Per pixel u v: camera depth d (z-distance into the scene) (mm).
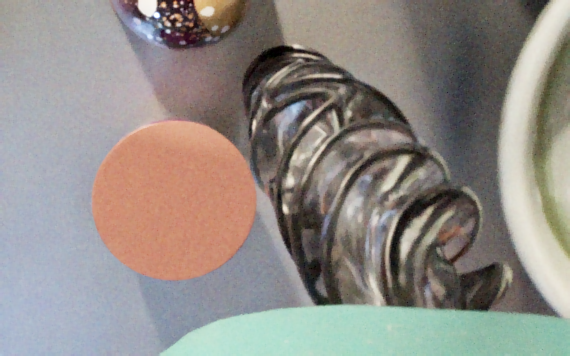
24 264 246
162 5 210
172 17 211
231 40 233
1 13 233
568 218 226
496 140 235
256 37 232
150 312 248
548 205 224
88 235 244
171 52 234
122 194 218
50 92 237
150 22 213
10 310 249
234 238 219
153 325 248
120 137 239
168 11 210
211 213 218
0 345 251
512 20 229
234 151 215
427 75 233
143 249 221
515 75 210
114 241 221
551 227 223
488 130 235
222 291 246
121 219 219
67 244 245
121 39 234
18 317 249
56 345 250
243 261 244
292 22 231
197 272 221
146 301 247
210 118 237
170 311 247
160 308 247
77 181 241
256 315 70
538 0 228
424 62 232
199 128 214
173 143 215
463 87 233
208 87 235
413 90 234
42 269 246
